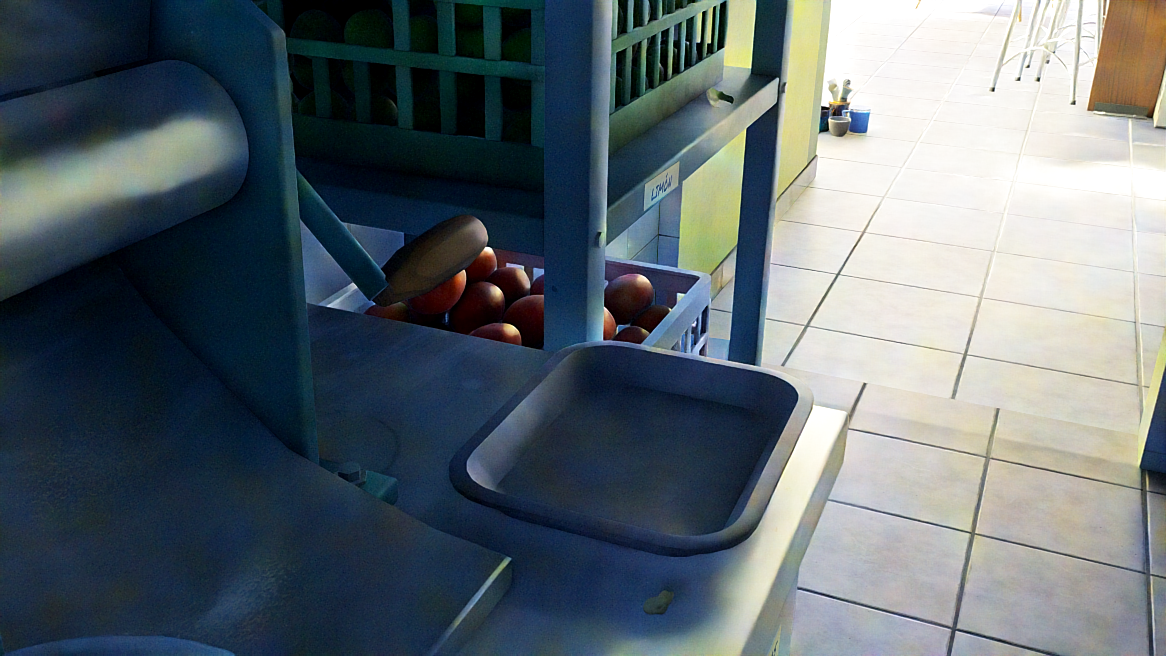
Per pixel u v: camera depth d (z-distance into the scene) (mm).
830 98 4908
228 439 567
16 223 409
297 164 924
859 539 2117
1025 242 3596
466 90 922
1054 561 2065
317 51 899
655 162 946
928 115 5077
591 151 778
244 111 517
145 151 464
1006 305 3134
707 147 1045
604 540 590
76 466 508
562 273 821
